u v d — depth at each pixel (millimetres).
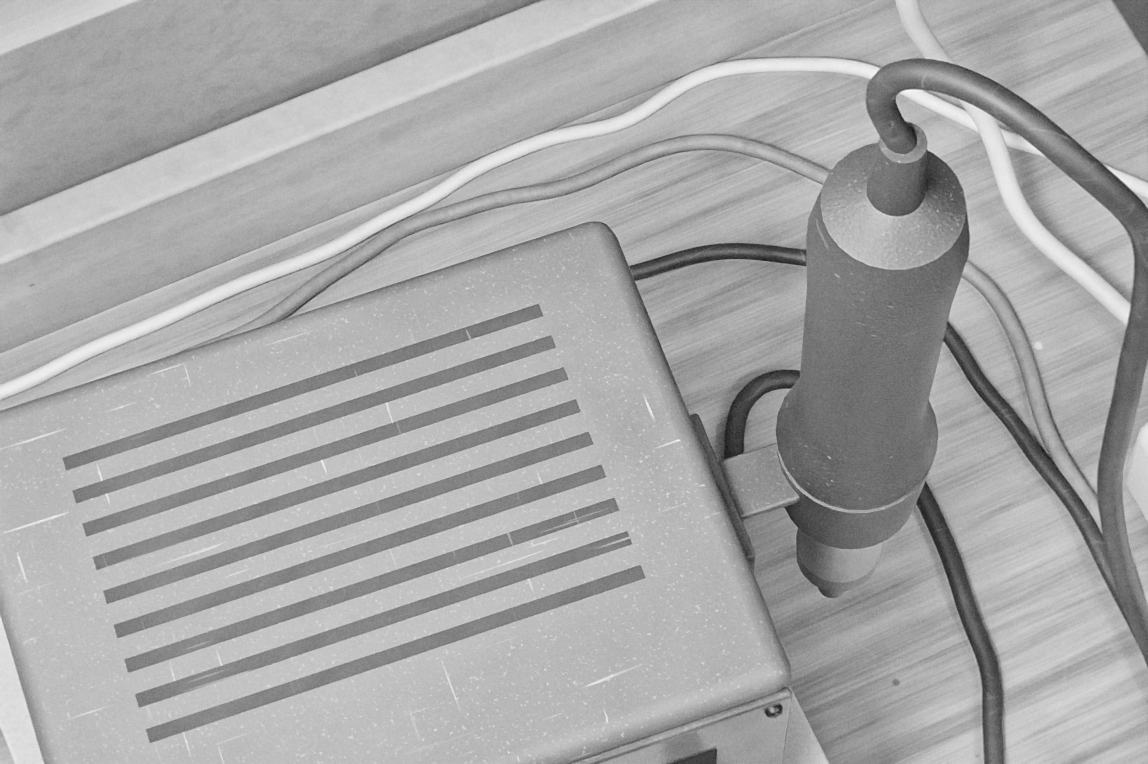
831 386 670
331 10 918
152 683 693
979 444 931
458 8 948
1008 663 901
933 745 890
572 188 969
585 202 971
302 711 689
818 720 895
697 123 982
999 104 560
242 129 923
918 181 602
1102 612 907
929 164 620
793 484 722
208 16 892
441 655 694
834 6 991
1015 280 955
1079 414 935
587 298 733
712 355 947
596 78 965
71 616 701
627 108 986
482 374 725
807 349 671
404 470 714
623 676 691
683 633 695
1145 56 990
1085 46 991
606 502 709
